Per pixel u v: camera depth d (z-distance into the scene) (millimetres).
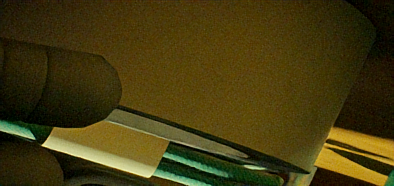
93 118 134
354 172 802
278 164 230
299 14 198
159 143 520
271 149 201
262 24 193
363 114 398
